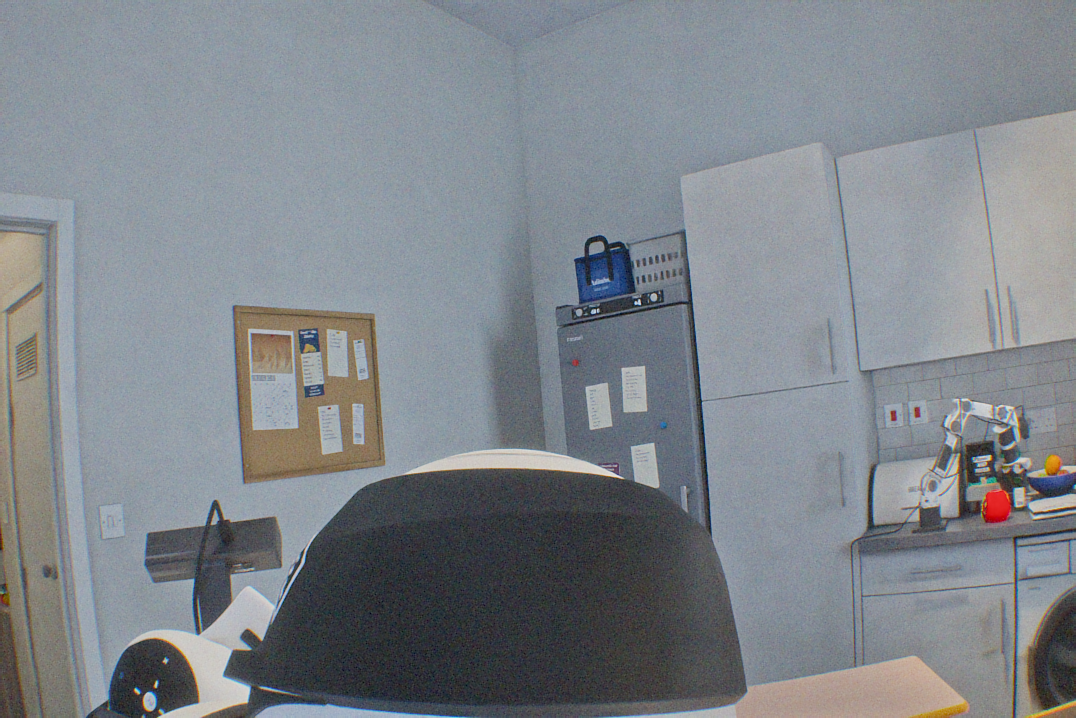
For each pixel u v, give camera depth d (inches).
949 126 118.88
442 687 4.85
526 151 166.39
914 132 122.44
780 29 135.32
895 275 113.31
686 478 120.93
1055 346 109.24
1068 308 97.86
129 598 84.09
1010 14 111.28
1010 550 94.78
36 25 76.79
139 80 90.45
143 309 89.97
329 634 5.36
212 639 22.26
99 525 81.84
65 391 79.14
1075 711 39.43
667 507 6.07
